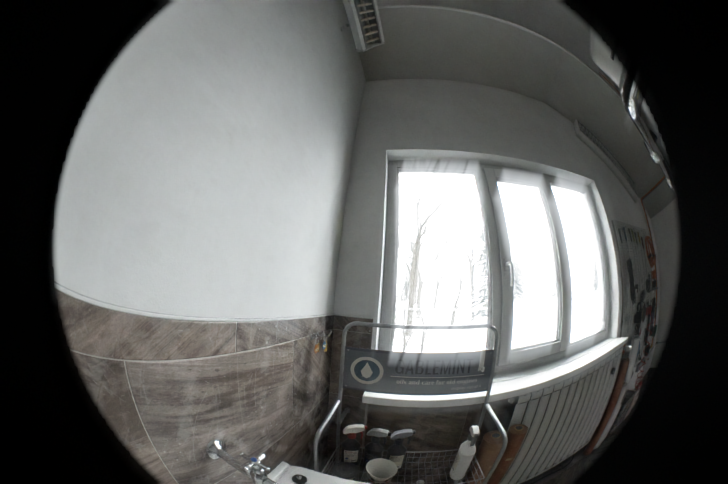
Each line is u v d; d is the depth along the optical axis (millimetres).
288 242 540
